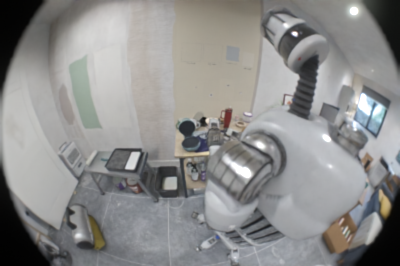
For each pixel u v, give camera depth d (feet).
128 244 1.842
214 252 2.072
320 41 0.341
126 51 2.509
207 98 3.790
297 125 0.577
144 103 3.518
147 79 3.136
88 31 1.599
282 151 0.607
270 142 0.614
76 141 3.619
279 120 0.653
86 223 1.400
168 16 2.194
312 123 0.571
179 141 2.885
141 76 3.046
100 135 3.774
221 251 2.092
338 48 2.661
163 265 1.528
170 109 3.791
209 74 3.376
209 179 0.661
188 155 2.458
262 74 3.578
